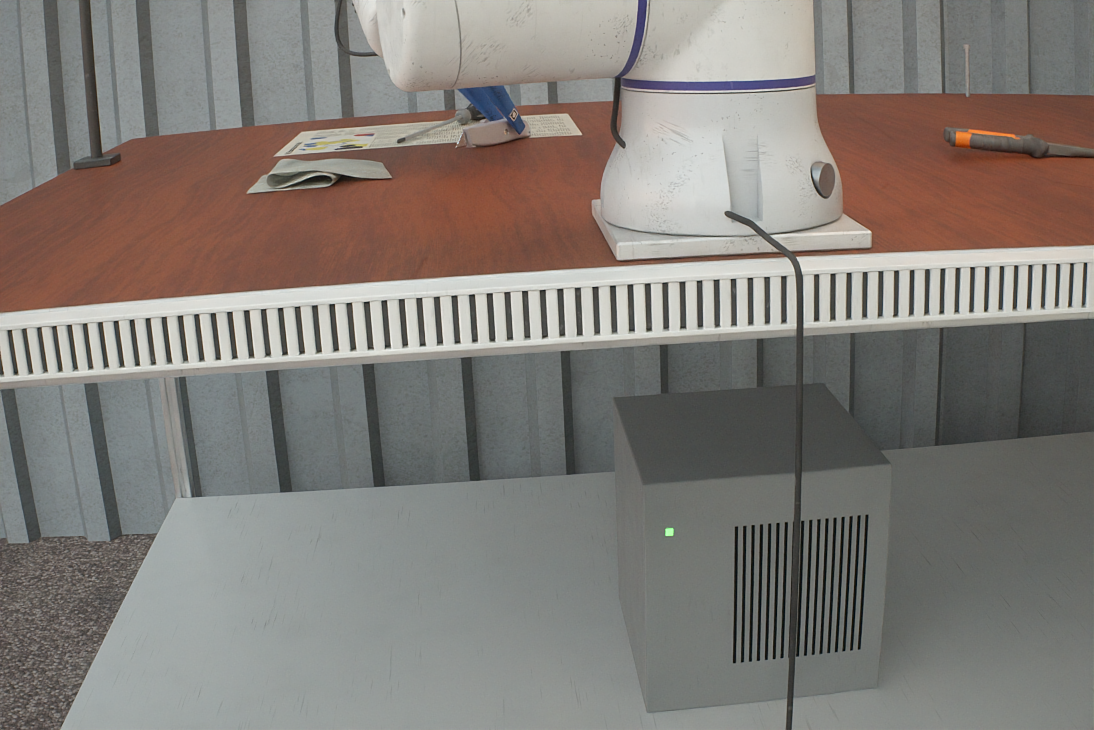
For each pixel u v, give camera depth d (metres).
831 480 1.486
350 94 2.478
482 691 1.637
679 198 0.964
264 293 0.941
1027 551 1.910
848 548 1.513
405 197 1.306
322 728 1.562
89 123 1.796
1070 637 1.642
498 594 1.902
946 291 0.938
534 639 1.765
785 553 1.510
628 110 1.007
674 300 0.929
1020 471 2.220
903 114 1.879
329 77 2.441
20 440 2.660
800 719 1.523
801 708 1.547
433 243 1.068
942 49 2.475
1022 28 2.451
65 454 2.679
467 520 2.170
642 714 1.563
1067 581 1.800
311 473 2.711
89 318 0.907
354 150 1.718
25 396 2.637
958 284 0.940
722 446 1.576
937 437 2.728
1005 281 0.939
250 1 2.419
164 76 2.455
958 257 0.947
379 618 1.844
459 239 1.077
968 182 1.263
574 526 2.125
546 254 1.001
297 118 2.493
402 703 1.616
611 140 1.663
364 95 2.485
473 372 2.659
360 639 1.785
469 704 1.608
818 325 0.939
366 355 0.927
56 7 2.398
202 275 1.005
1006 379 2.674
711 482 1.478
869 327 0.985
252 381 2.614
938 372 2.666
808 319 0.938
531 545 2.062
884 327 0.985
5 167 2.491
